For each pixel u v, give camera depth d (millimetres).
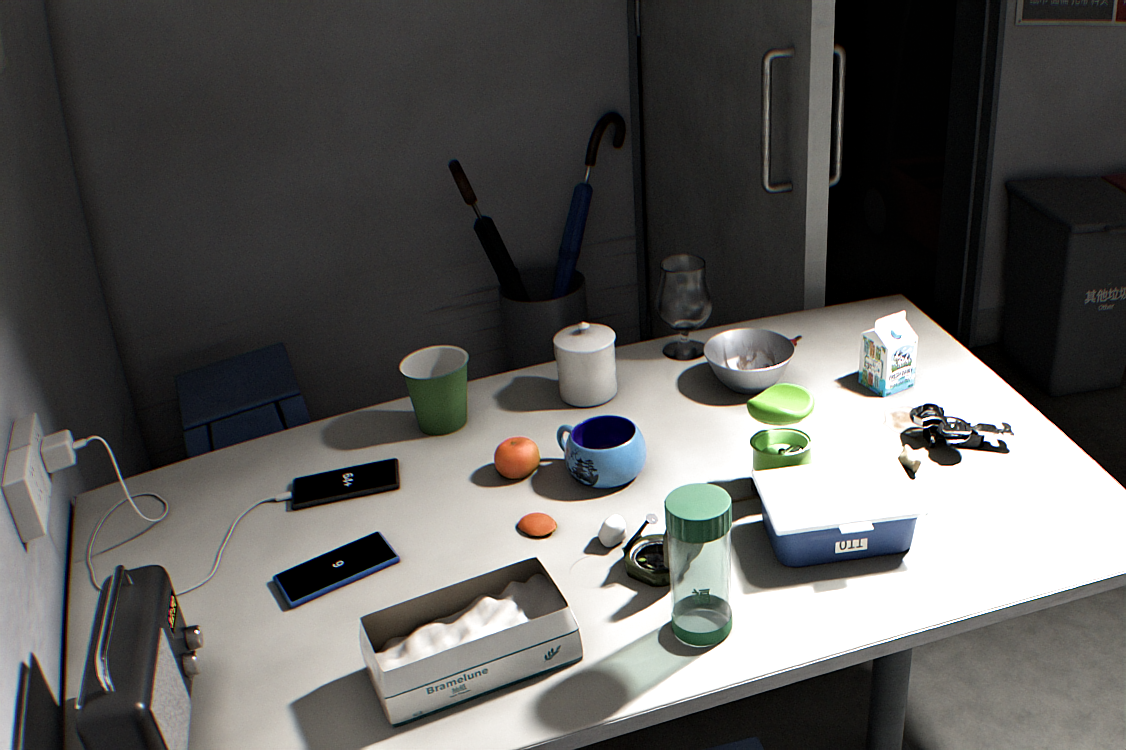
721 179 2256
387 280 2626
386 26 2222
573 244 2658
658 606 1457
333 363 2702
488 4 2285
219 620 1435
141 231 2269
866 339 1777
